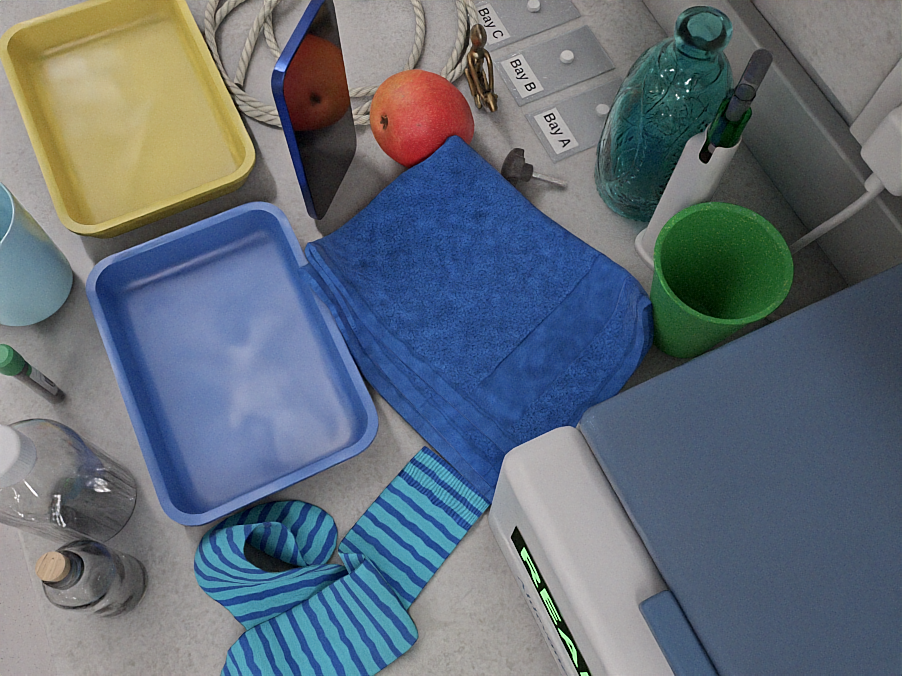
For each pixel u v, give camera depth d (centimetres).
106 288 59.8
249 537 54.0
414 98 59.6
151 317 60.7
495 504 48.1
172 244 60.3
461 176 60.8
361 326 58.3
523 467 40.3
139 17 70.2
